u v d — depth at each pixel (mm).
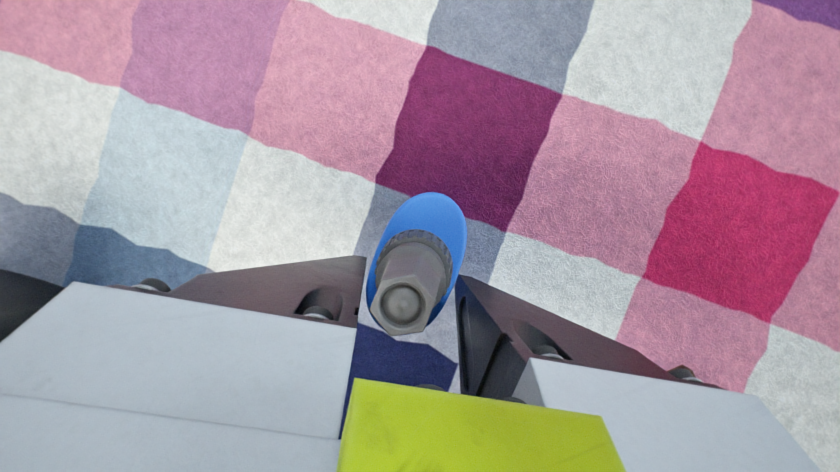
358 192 177
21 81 179
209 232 181
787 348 174
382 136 174
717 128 165
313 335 66
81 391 50
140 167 180
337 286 96
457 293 134
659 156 166
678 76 163
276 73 173
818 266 170
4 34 178
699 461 62
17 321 147
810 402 175
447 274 99
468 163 173
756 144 166
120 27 174
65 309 60
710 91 164
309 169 177
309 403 56
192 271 182
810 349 174
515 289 176
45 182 182
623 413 67
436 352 180
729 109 165
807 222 168
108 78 178
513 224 175
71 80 179
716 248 171
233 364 58
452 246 113
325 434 53
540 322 101
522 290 175
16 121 180
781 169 166
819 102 164
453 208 114
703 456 63
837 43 165
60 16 175
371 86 171
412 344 180
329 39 170
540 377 69
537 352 82
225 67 174
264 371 59
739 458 64
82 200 182
